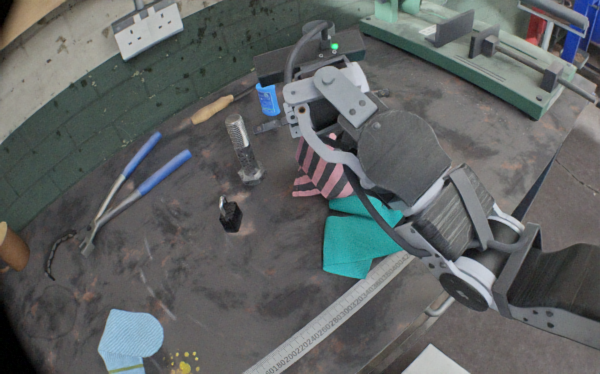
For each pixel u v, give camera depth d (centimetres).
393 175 26.5
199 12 66.5
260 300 45.1
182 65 71.1
